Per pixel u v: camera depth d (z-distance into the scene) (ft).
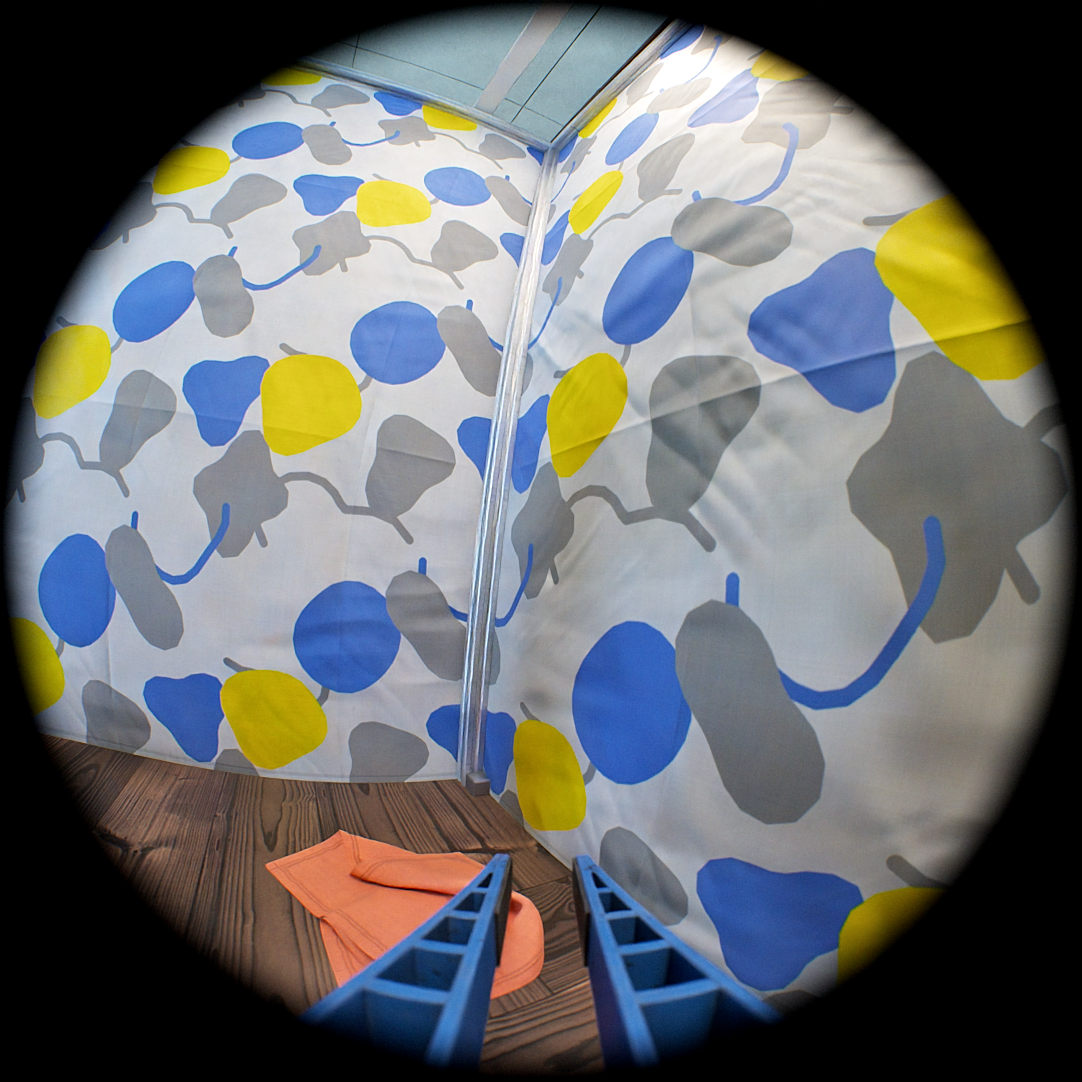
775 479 0.511
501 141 1.334
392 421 1.109
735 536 0.563
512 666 1.070
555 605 0.941
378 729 1.039
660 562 0.689
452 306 1.213
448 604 1.184
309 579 0.970
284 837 0.602
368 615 1.055
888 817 0.258
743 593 0.537
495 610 1.194
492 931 0.177
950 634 0.262
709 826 0.479
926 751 0.250
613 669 0.744
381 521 1.088
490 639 1.181
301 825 0.675
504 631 1.135
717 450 0.609
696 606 0.607
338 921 0.383
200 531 0.799
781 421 0.506
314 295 0.957
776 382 0.514
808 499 0.462
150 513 0.707
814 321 0.446
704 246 0.641
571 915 0.544
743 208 0.542
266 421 0.906
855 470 0.401
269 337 0.892
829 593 0.419
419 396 1.154
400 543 1.115
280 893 0.422
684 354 0.687
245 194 0.752
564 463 0.995
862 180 0.308
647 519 0.730
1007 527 0.211
